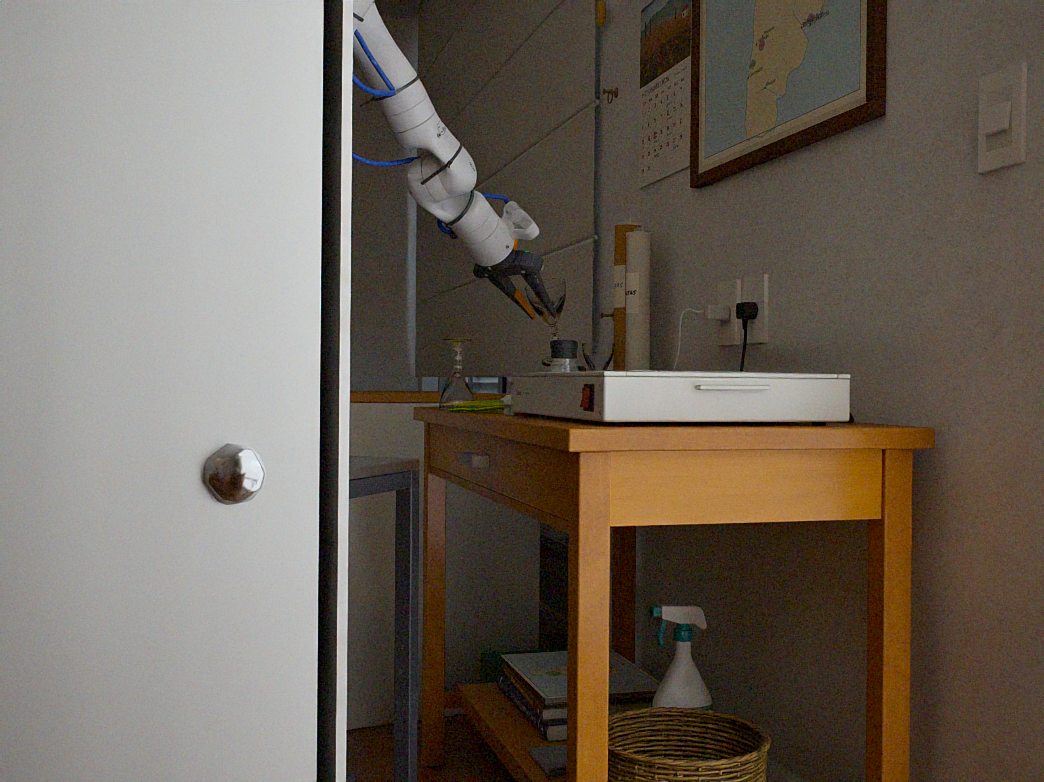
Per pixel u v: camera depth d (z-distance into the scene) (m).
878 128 1.675
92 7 0.146
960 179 1.489
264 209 0.157
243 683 0.156
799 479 1.465
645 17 2.576
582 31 2.949
